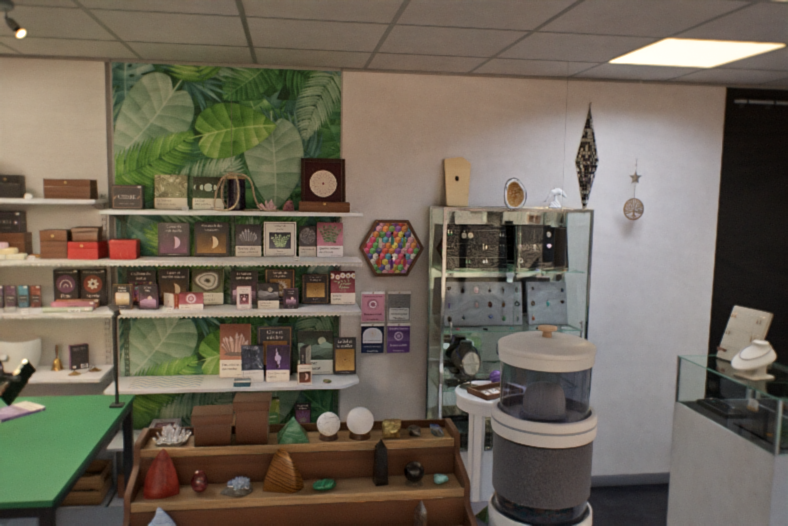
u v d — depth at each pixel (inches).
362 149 153.78
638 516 155.61
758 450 104.52
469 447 146.98
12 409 123.94
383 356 159.93
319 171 151.99
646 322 168.30
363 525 62.02
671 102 162.74
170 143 147.86
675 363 170.67
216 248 150.03
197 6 101.63
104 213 136.73
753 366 109.23
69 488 98.18
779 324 173.50
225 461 63.97
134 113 146.14
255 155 150.65
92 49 135.39
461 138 156.65
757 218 169.31
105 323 150.09
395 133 154.41
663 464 173.41
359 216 143.99
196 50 134.65
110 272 149.20
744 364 110.24
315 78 150.58
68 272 145.24
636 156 163.05
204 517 59.87
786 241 171.13
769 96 166.07
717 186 166.84
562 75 156.51
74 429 116.37
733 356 121.30
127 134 146.42
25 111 143.08
